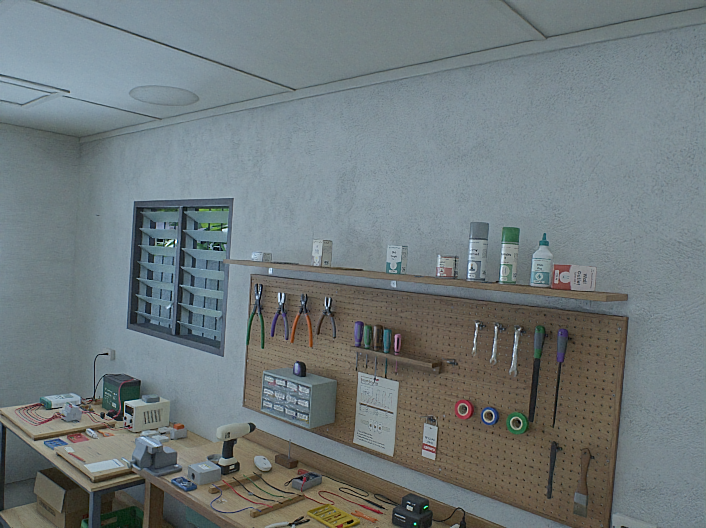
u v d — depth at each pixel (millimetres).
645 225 1646
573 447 1769
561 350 1735
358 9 1733
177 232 3378
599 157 1739
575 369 1749
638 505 1636
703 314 1540
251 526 1937
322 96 2558
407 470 2192
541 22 1731
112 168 3933
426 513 1993
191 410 3196
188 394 3221
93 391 4046
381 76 2302
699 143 1557
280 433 2688
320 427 2480
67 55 2343
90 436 2972
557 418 1783
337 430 2412
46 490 3179
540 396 1822
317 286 2515
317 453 2501
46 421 3016
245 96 2827
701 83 1556
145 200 3607
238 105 2940
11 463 4069
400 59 2151
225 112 3017
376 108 2344
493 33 1843
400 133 2258
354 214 2410
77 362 4241
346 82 2431
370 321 2306
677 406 1577
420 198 2185
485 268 1901
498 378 1922
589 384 1719
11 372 4035
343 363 2399
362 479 2316
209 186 3133
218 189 3075
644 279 1644
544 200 1854
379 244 2315
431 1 1644
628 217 1679
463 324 2019
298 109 2663
